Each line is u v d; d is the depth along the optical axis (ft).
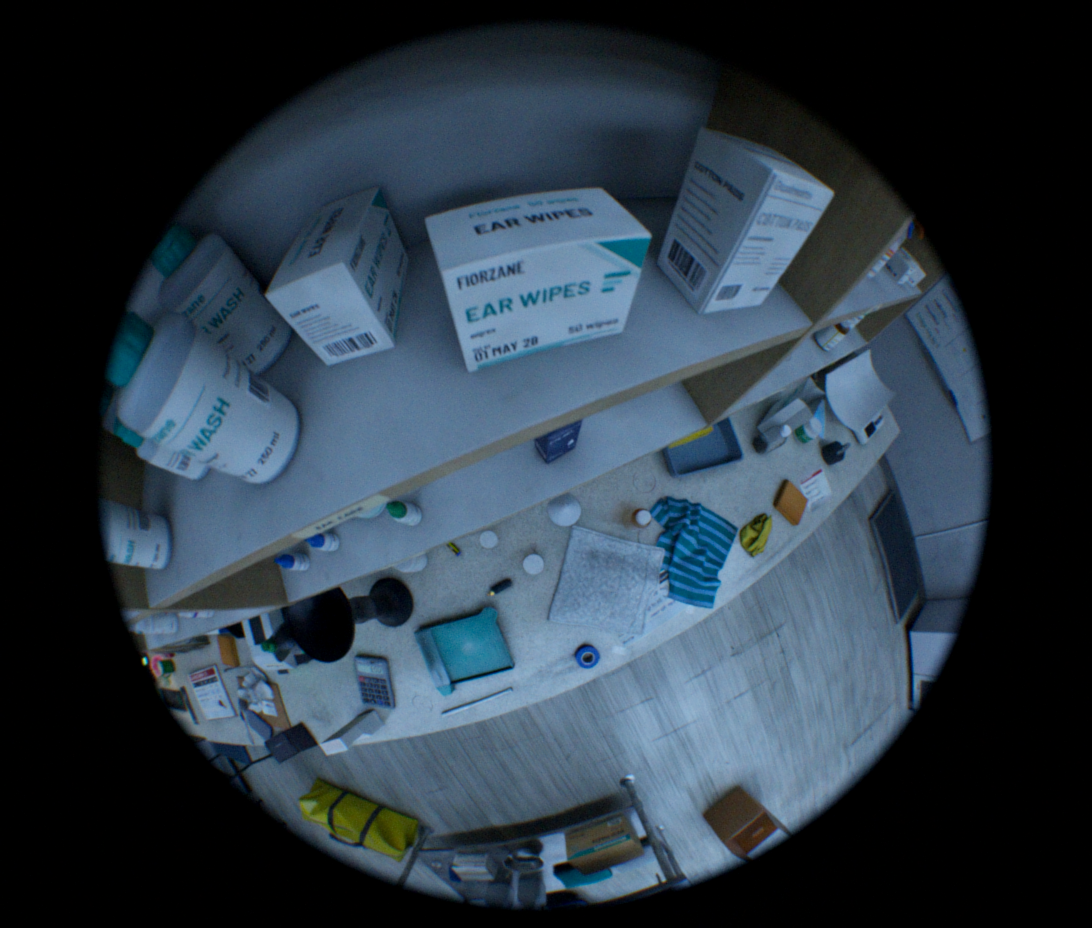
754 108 0.358
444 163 0.527
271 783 3.121
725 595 2.278
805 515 2.470
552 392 0.567
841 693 4.032
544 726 4.328
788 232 0.404
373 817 2.956
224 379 0.324
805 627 4.690
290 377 0.589
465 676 2.041
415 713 1.968
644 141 0.597
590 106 0.464
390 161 0.460
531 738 4.245
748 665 4.549
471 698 2.038
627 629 2.176
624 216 0.393
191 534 0.466
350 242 0.393
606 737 4.237
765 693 4.315
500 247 0.366
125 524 0.293
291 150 0.297
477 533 2.446
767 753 3.797
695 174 0.408
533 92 0.399
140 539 0.337
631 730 4.268
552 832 2.935
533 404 0.560
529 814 3.622
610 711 4.409
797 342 0.756
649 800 3.672
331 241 0.399
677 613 2.247
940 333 2.765
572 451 1.367
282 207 0.409
